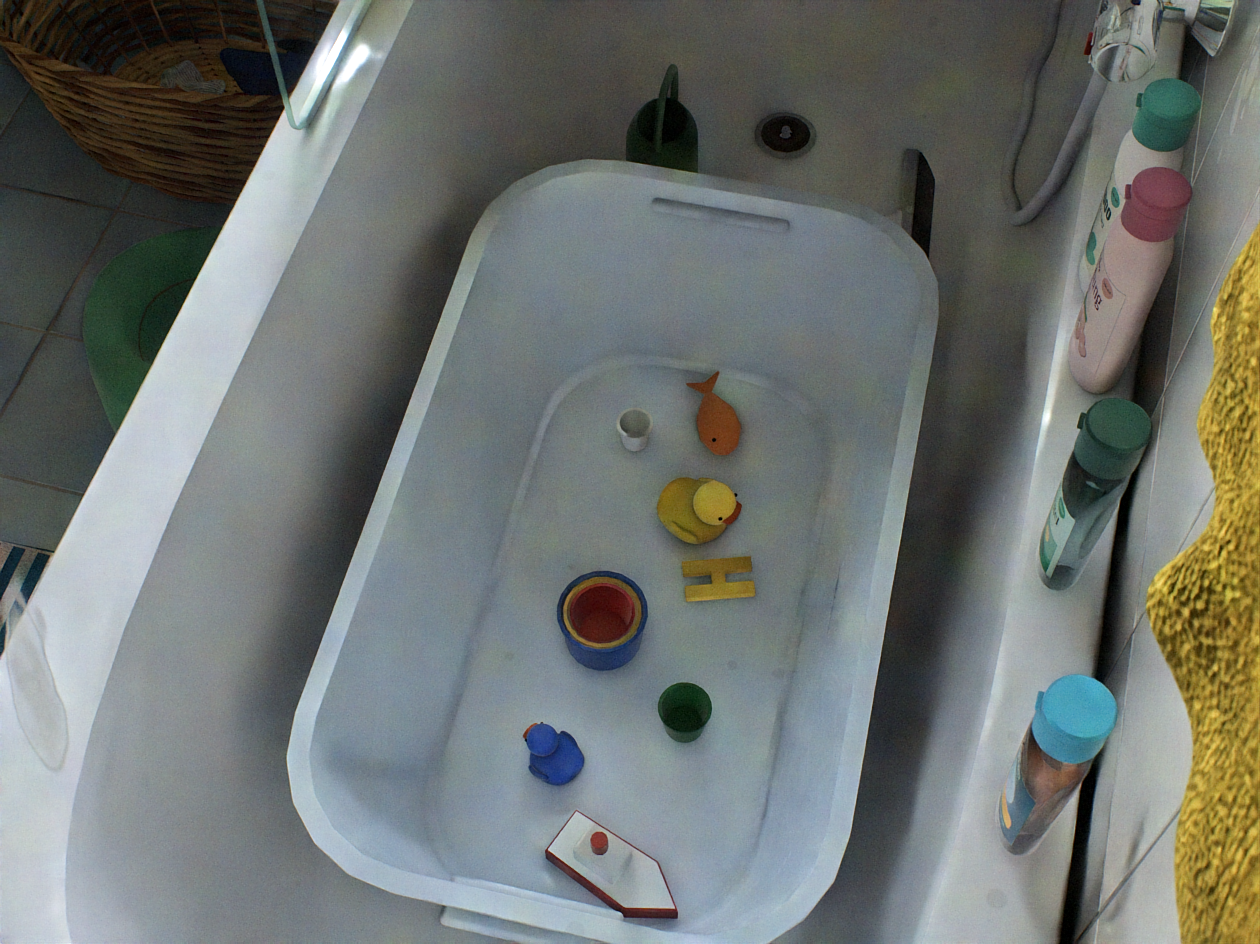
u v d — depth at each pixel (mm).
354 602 1407
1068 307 1322
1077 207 1386
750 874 1495
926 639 1550
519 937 1277
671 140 1960
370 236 1523
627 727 1589
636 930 1256
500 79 1789
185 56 2250
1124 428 1045
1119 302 1178
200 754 1341
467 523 1612
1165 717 947
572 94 1972
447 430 1555
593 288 1749
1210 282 1127
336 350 1496
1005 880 1078
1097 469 1060
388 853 1378
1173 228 1133
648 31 2051
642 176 1653
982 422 1617
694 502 1648
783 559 1682
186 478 1257
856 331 1683
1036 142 1776
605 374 1806
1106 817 1061
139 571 1212
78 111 1987
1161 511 1113
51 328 2017
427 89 1593
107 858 1162
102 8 2194
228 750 1395
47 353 1995
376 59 1480
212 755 1364
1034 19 1882
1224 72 1281
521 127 1869
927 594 1602
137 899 1208
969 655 1308
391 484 1468
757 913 1302
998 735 1131
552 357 1767
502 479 1687
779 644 1632
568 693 1608
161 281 1914
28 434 1934
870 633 1383
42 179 2141
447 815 1546
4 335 2010
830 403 1748
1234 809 394
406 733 1514
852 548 1524
